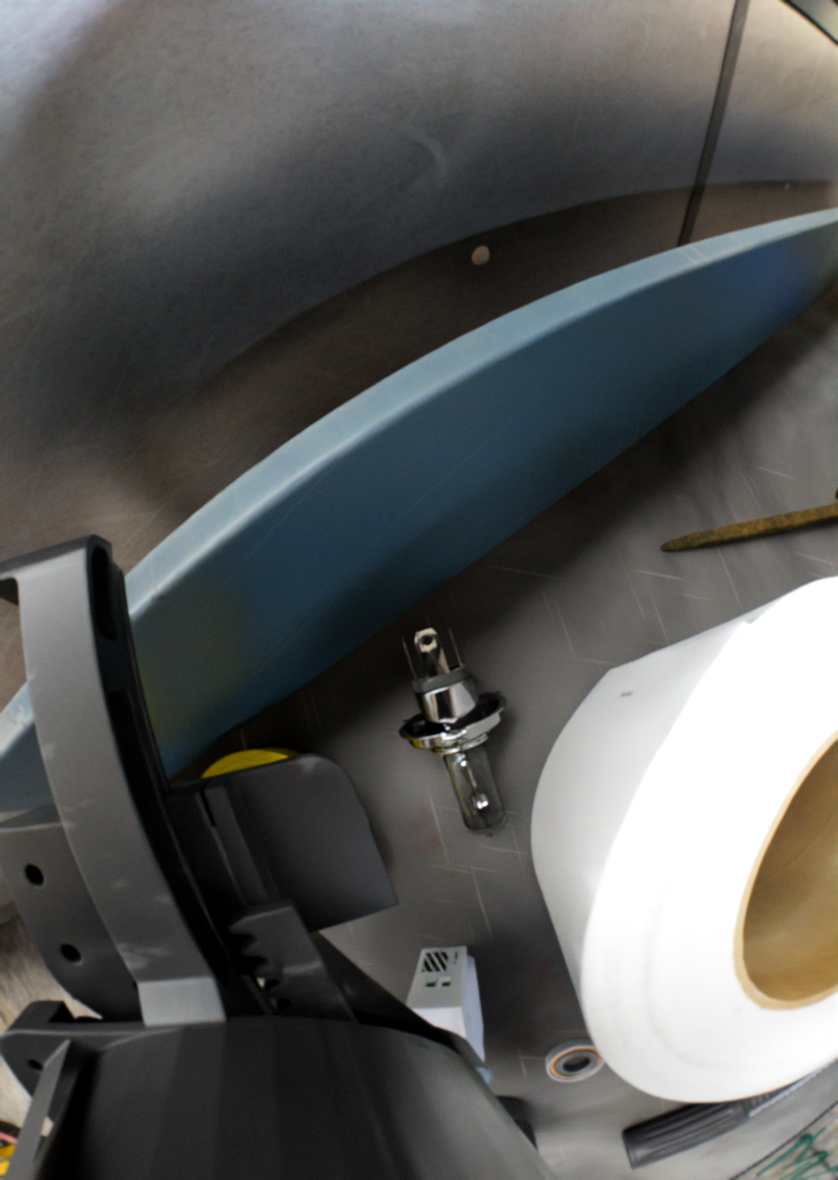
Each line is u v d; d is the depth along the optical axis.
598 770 0.096
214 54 0.055
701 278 0.093
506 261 0.230
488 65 0.094
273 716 0.189
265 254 0.151
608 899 0.060
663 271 0.086
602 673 0.171
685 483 0.189
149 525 0.245
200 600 0.090
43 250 0.083
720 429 0.194
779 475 0.180
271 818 0.053
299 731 0.185
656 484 0.192
